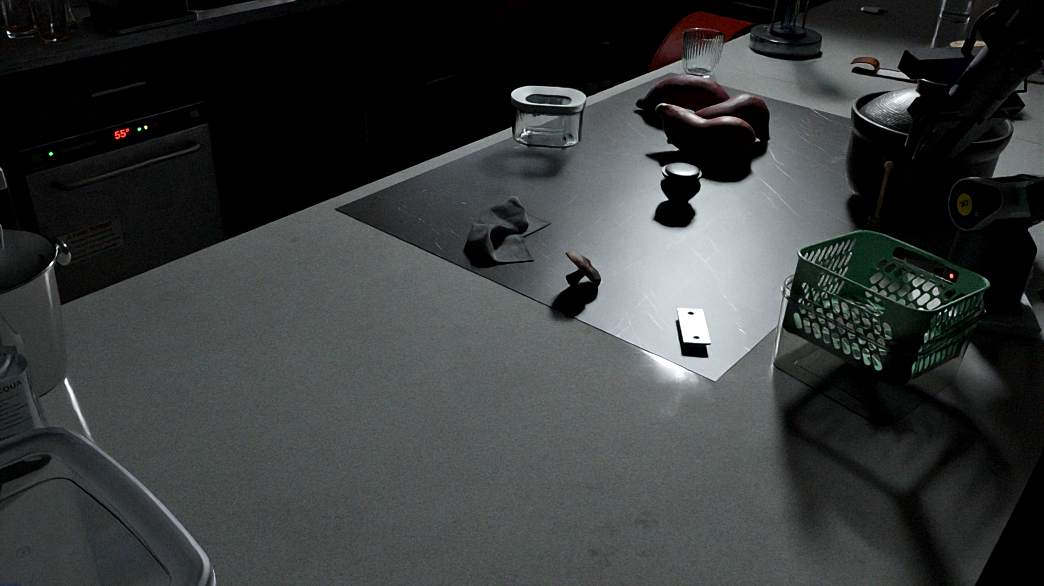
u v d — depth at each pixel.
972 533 0.808
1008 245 1.079
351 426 0.902
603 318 1.088
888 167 1.251
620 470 0.861
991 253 1.084
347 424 0.904
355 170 2.736
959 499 0.845
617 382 0.981
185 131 2.243
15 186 1.969
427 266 1.182
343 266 1.173
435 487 0.832
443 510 0.808
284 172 2.529
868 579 0.758
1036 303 1.158
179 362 0.982
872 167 1.316
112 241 2.194
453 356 1.011
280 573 0.741
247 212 2.478
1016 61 1.013
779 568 0.765
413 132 2.874
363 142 2.722
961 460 0.892
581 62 3.506
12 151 1.966
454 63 2.909
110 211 2.163
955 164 1.260
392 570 0.748
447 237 1.251
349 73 2.585
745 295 1.147
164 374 0.963
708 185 1.434
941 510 0.831
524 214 1.274
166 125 2.197
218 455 0.858
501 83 3.175
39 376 0.911
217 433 0.885
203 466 0.845
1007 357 1.050
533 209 1.336
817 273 0.936
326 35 2.475
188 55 2.177
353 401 0.936
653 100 1.677
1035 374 1.023
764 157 1.542
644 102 1.701
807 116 1.726
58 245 0.948
